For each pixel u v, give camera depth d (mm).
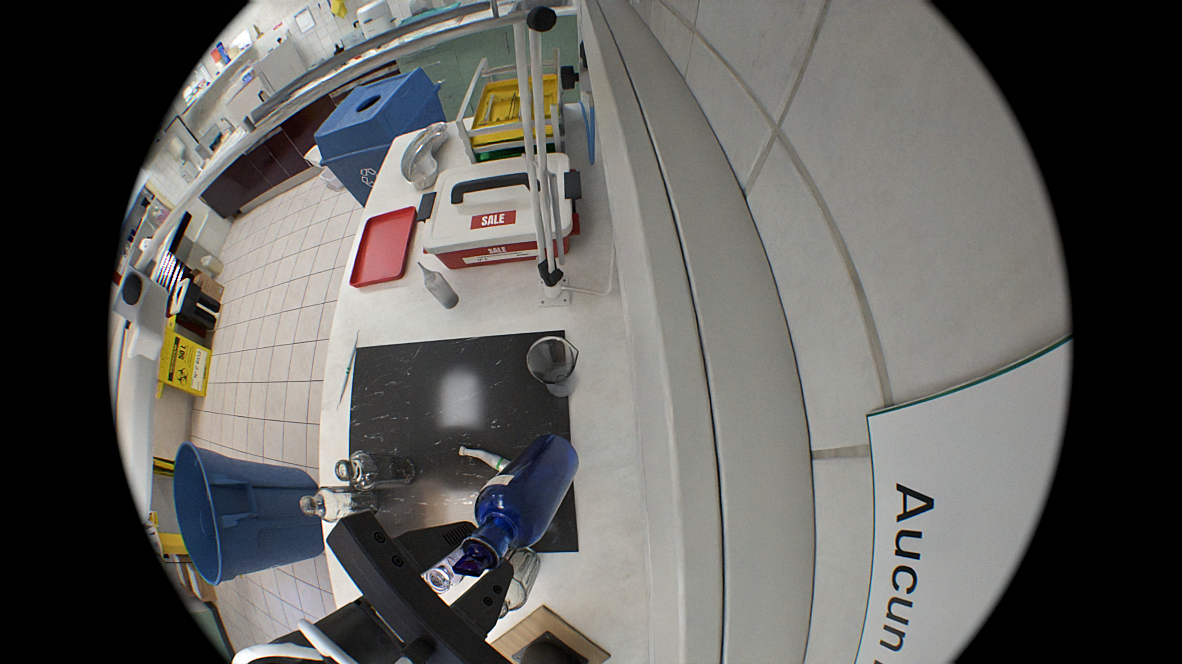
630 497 462
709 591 79
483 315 560
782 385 99
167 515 666
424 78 1088
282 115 98
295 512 978
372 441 487
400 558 137
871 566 51
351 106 1030
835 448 81
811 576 77
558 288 538
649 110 145
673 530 89
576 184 527
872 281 62
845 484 72
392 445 485
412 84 1030
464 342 541
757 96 94
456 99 1742
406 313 566
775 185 100
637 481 470
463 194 519
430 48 1288
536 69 201
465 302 569
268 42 837
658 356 105
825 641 59
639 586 415
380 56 120
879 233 57
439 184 548
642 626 390
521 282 578
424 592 130
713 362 102
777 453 92
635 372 167
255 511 683
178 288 1155
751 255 115
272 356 1503
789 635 69
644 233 118
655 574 124
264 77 915
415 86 1053
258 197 1947
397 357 535
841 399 78
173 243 1055
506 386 517
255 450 1301
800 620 71
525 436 491
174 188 1004
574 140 704
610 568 427
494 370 525
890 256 54
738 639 71
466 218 519
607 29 192
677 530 87
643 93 151
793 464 90
